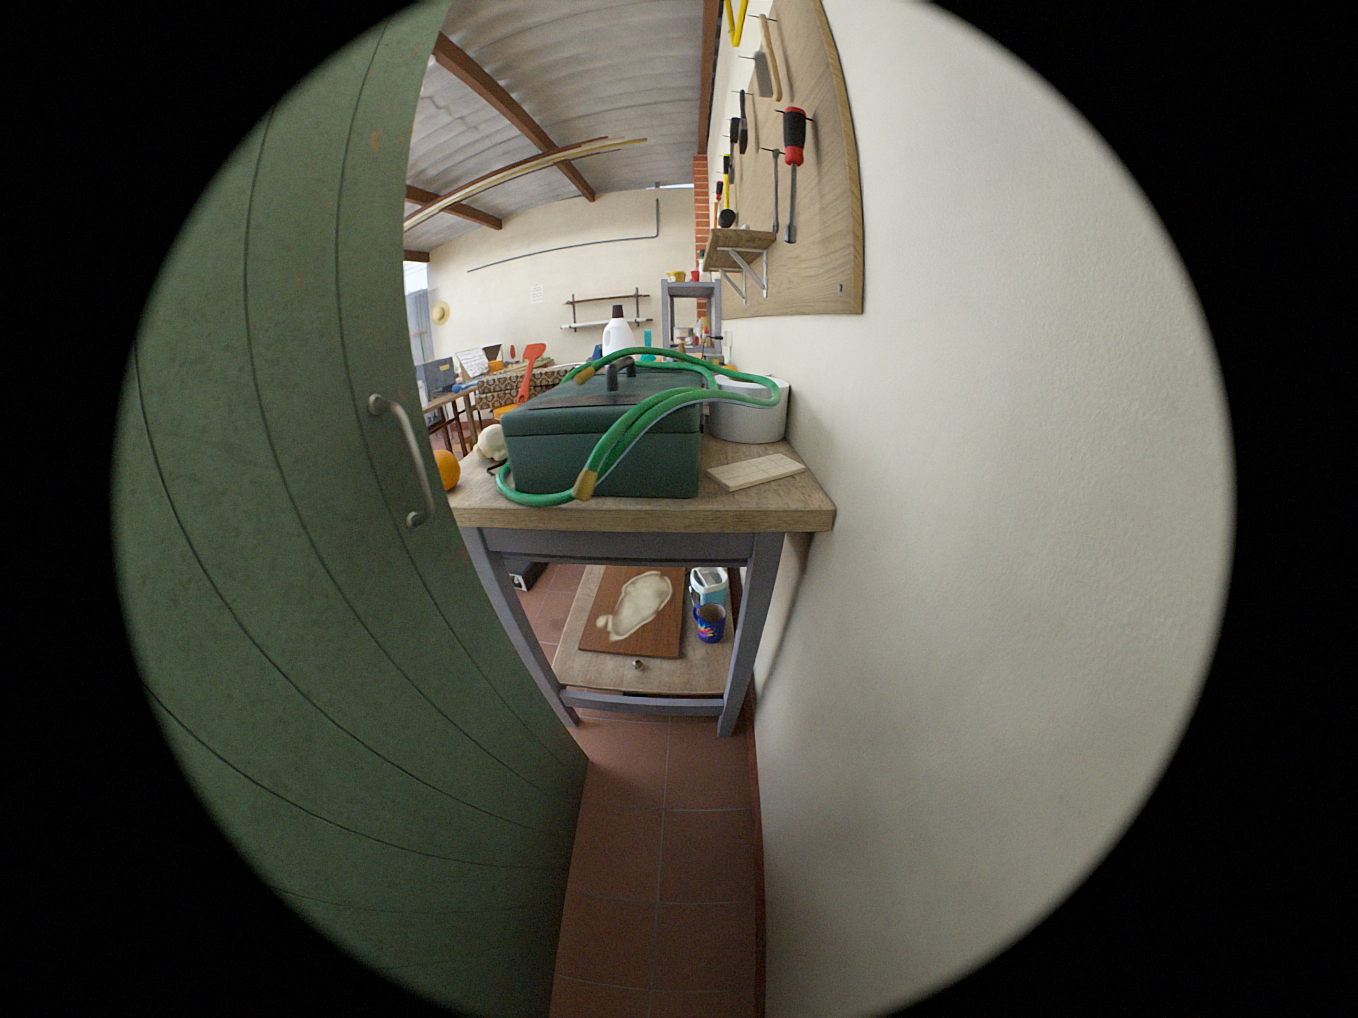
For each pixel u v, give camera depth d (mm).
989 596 143
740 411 575
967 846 73
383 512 245
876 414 297
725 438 616
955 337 163
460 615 362
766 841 471
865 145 172
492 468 535
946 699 161
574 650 925
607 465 363
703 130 1409
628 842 576
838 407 391
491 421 3969
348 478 200
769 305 634
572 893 415
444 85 460
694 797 705
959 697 148
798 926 191
